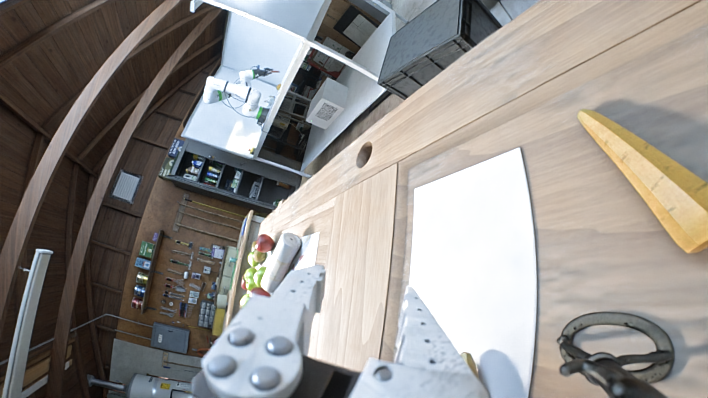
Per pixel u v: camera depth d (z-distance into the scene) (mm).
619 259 88
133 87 2467
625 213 90
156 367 2345
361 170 416
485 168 203
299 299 84
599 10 101
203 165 3295
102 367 1923
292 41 2476
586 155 120
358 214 381
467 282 187
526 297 136
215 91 1820
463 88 242
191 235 3167
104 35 1490
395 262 275
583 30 116
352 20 2423
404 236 283
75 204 2089
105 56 1679
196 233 3214
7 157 974
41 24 851
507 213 172
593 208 110
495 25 856
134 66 2224
